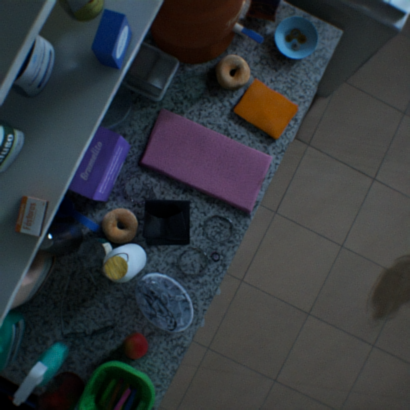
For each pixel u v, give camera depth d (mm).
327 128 2287
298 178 2283
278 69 1408
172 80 1407
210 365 2269
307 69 1408
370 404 2265
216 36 1201
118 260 1139
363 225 2280
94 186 1211
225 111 1405
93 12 788
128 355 1341
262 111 1391
